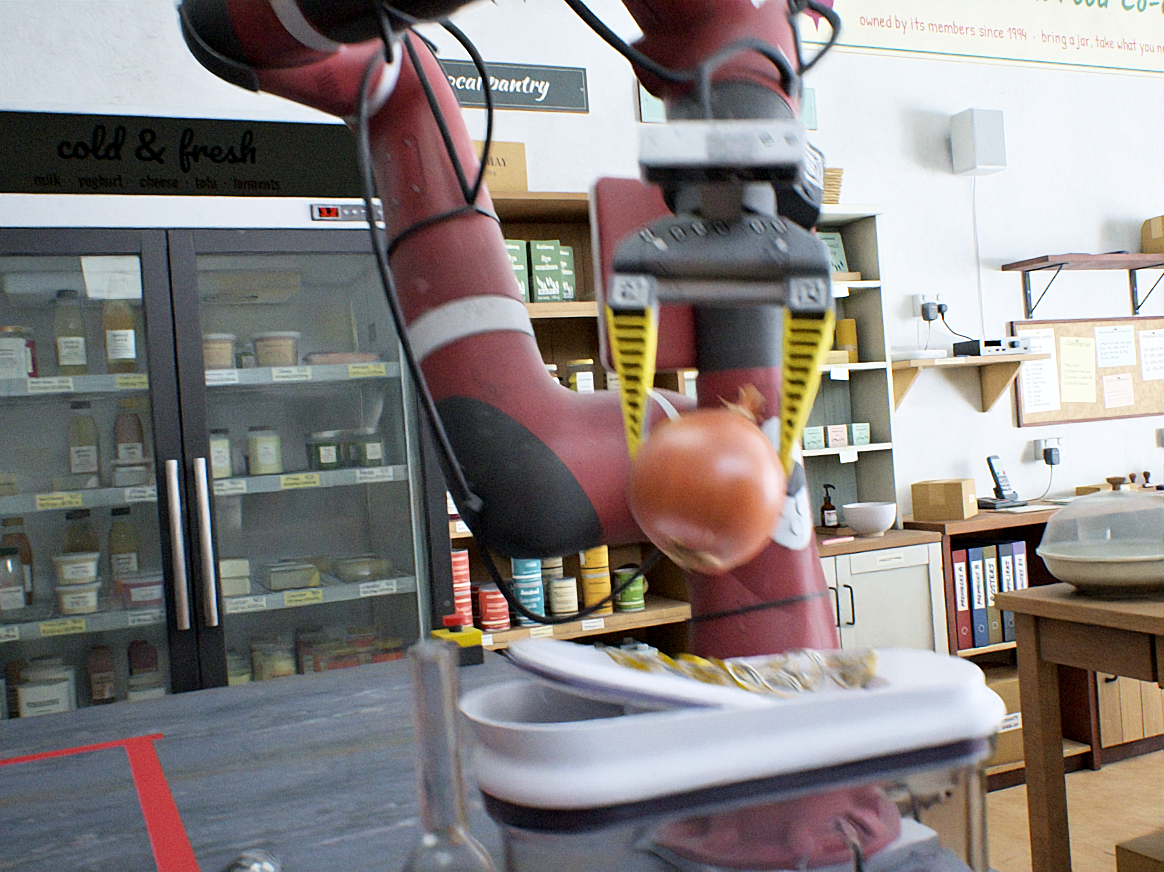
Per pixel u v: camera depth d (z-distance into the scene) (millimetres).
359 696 1685
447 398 907
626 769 515
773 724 541
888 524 3457
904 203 3949
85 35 2925
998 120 3931
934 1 4010
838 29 704
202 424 2352
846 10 3859
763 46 662
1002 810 3457
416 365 812
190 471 2340
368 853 1029
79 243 2268
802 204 693
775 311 948
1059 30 4240
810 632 927
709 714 530
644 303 635
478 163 1000
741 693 548
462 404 899
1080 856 3068
